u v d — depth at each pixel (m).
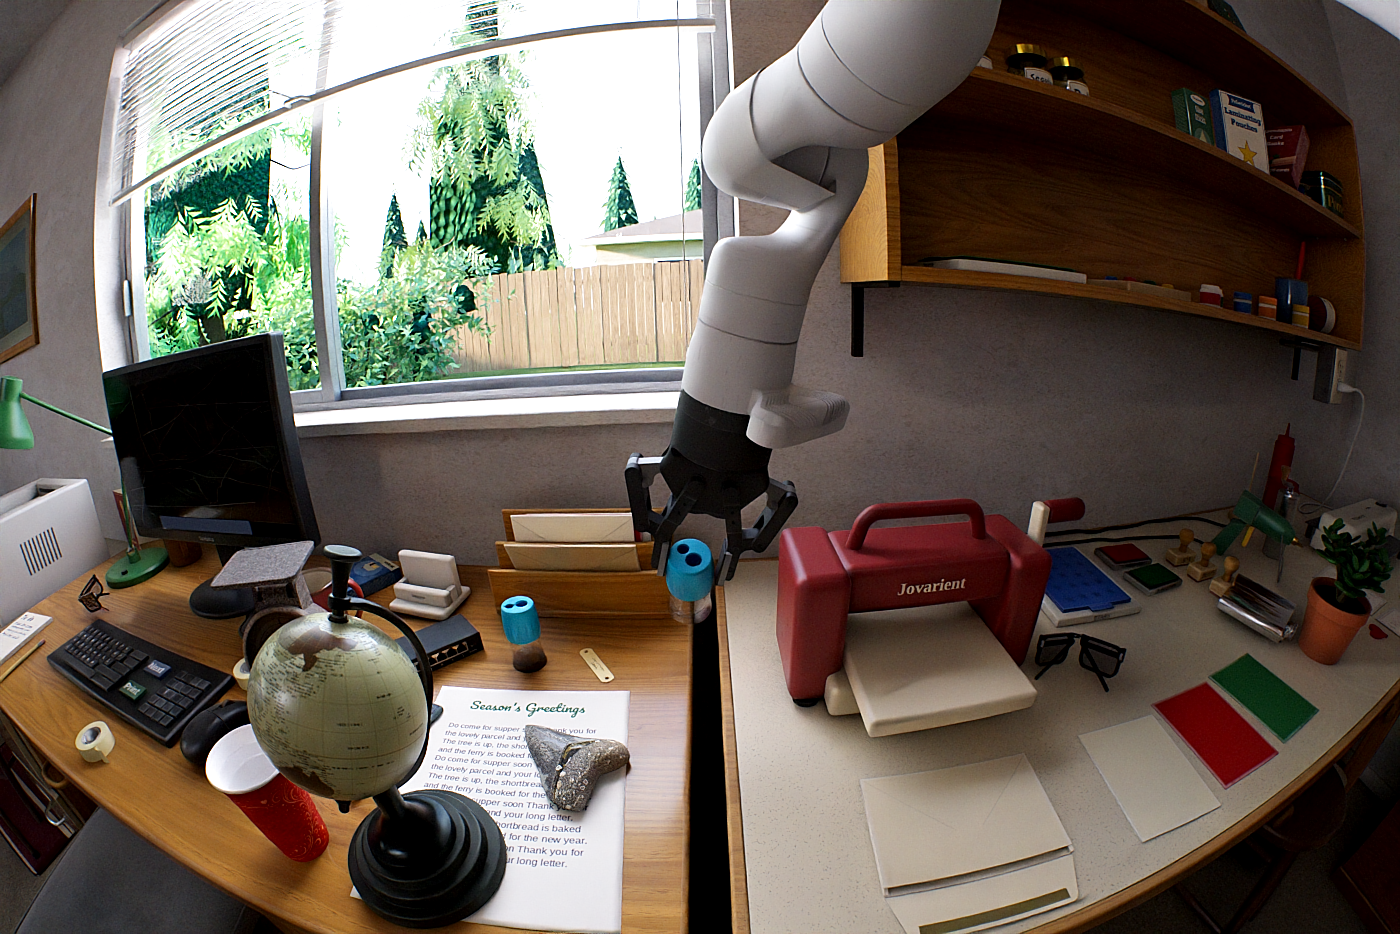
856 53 0.174
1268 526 0.524
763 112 0.242
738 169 0.274
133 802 0.229
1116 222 0.631
